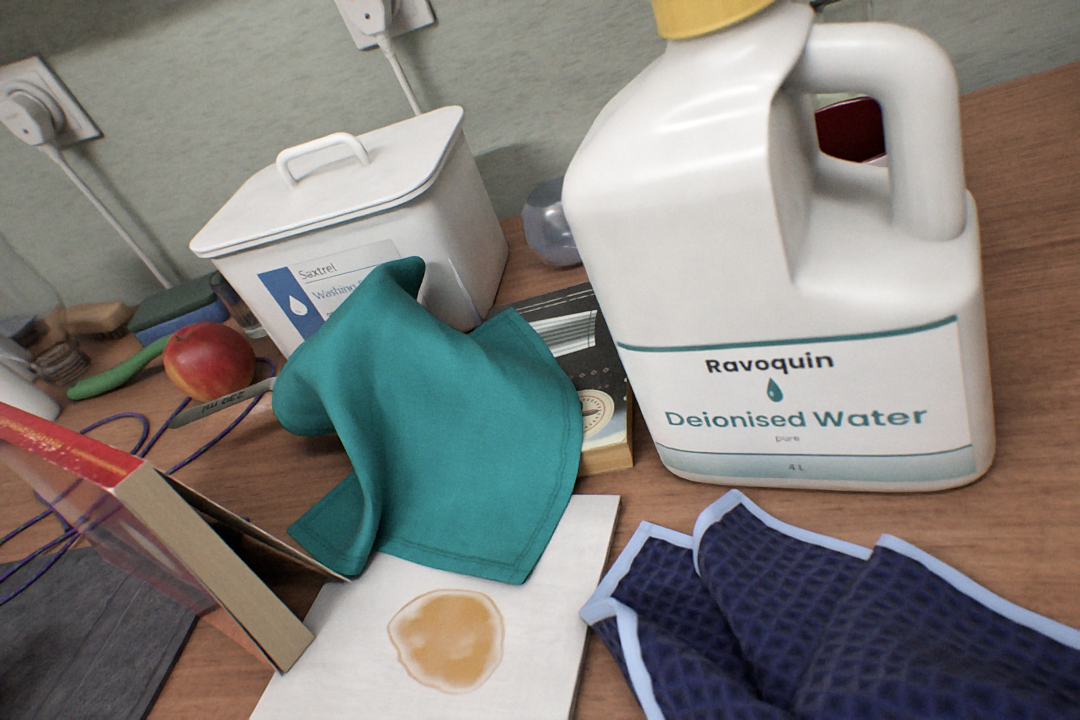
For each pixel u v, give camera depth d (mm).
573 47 685
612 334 375
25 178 915
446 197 586
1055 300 431
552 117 728
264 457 598
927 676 272
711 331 341
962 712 264
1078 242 458
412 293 556
